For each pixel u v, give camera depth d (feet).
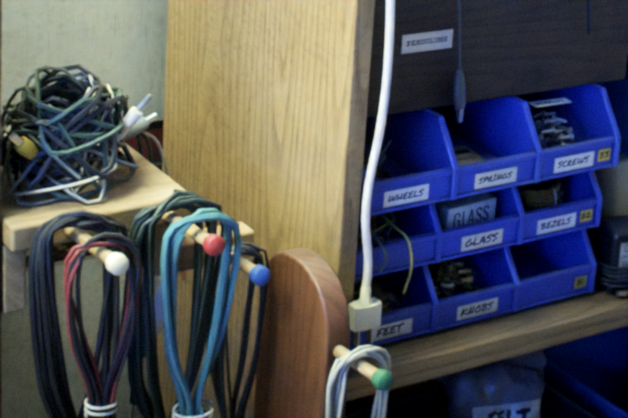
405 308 4.794
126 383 5.578
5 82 5.046
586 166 4.947
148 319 4.189
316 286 4.241
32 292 3.998
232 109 4.851
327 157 4.442
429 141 4.763
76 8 5.103
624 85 5.270
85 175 4.153
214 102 4.938
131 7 5.200
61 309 5.367
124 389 5.581
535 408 5.452
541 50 4.902
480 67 4.805
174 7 5.091
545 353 6.069
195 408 4.175
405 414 5.638
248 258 4.863
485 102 5.011
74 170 4.163
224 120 4.898
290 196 4.625
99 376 4.009
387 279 5.020
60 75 4.247
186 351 5.267
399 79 4.674
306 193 4.552
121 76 5.249
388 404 5.603
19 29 5.022
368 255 4.452
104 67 5.209
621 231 5.126
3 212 4.071
